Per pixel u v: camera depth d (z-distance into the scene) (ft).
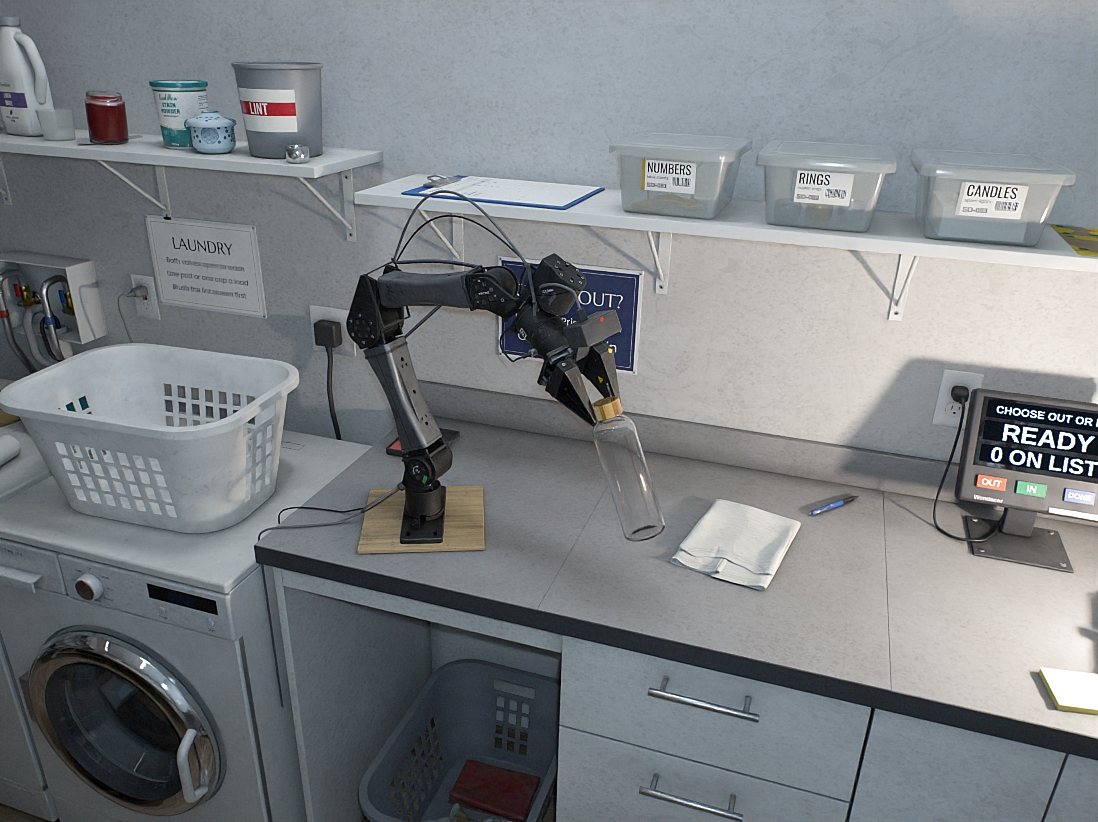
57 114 6.633
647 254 5.567
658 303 5.673
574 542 4.965
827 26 4.736
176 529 5.304
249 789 5.540
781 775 4.382
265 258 6.536
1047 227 4.659
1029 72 4.521
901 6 4.589
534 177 5.608
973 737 3.937
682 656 4.200
